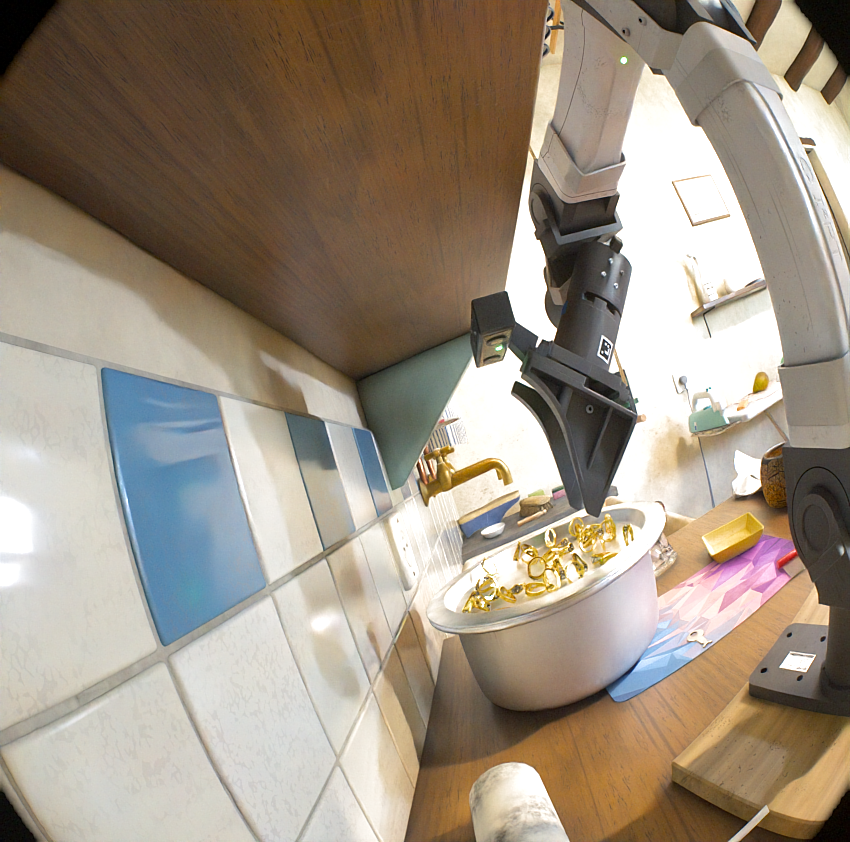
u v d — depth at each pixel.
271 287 0.310
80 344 0.137
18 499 0.081
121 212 0.158
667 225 1.839
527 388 0.432
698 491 1.784
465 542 1.662
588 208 0.368
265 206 0.220
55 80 0.065
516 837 0.172
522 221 1.918
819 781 0.078
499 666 0.378
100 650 0.099
